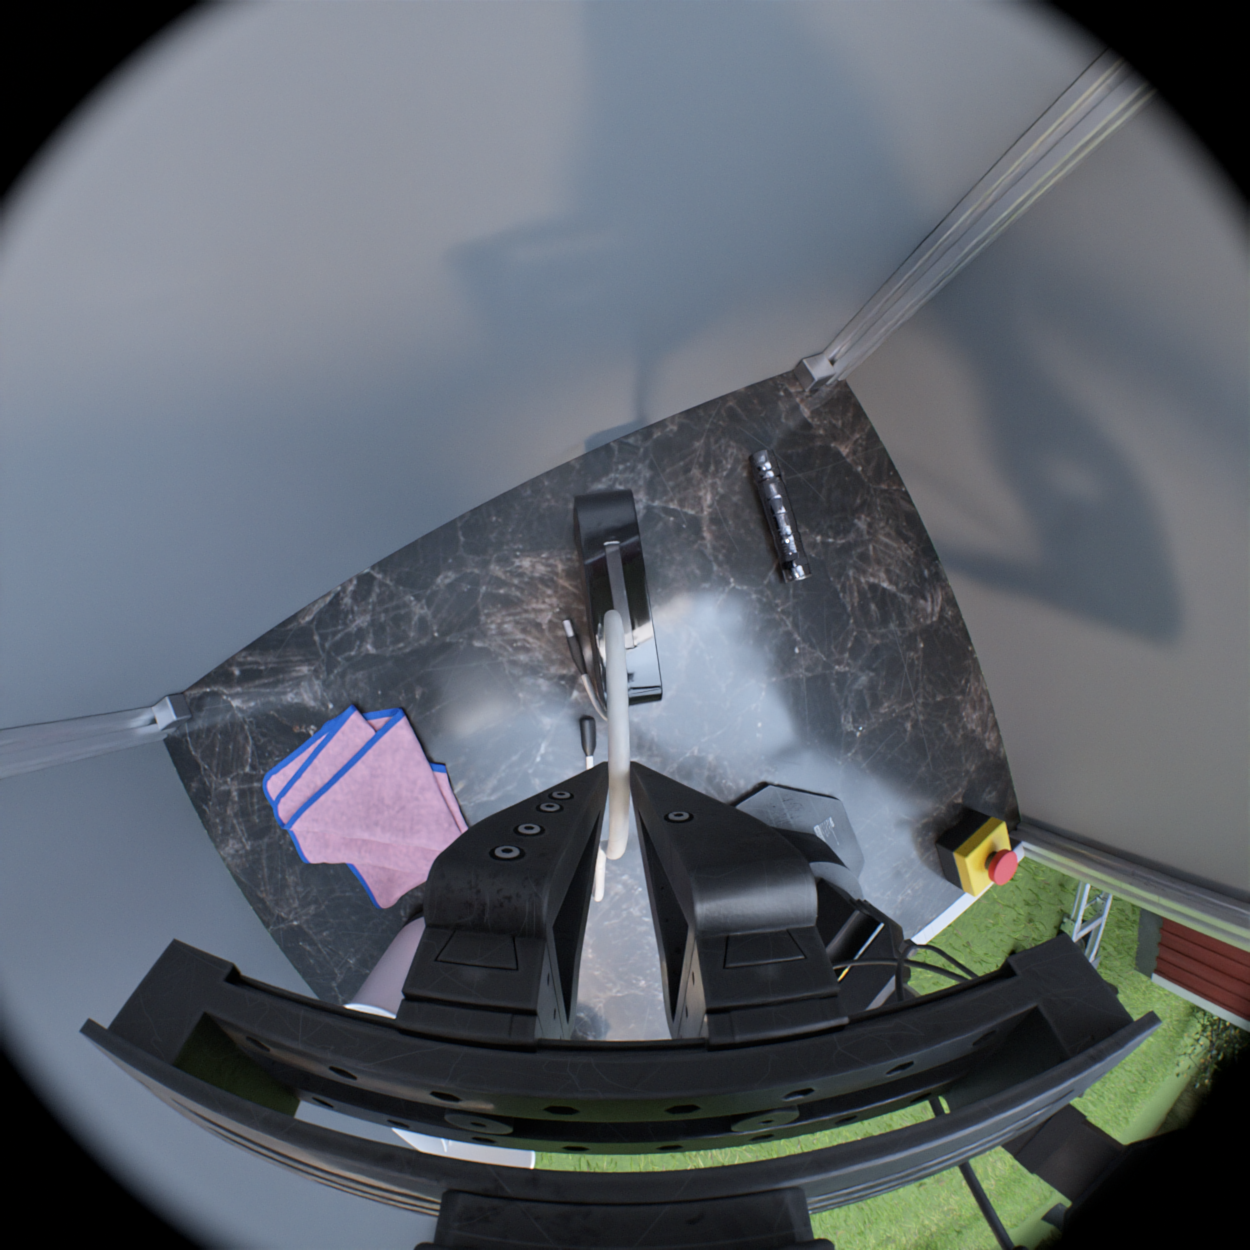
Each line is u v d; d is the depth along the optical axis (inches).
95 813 9.26
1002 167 6.05
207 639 12.03
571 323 8.48
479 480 13.91
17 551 3.79
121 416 3.92
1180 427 6.24
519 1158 7.61
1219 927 6.31
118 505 5.13
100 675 8.75
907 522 17.83
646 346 10.83
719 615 16.76
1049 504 11.56
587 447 15.94
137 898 9.29
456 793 15.55
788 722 16.94
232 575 9.88
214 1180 4.50
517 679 15.92
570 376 10.62
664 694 16.46
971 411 12.82
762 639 16.91
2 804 5.75
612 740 5.01
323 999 14.41
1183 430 6.19
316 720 15.04
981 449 13.24
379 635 15.43
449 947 2.25
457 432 10.46
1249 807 6.07
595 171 4.85
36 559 4.28
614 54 2.99
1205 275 3.66
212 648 12.88
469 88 2.88
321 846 14.52
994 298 9.59
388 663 15.44
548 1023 2.23
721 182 5.85
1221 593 6.53
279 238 3.49
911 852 17.46
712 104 4.10
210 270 3.23
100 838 9.01
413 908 15.16
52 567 4.74
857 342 14.66
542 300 7.35
